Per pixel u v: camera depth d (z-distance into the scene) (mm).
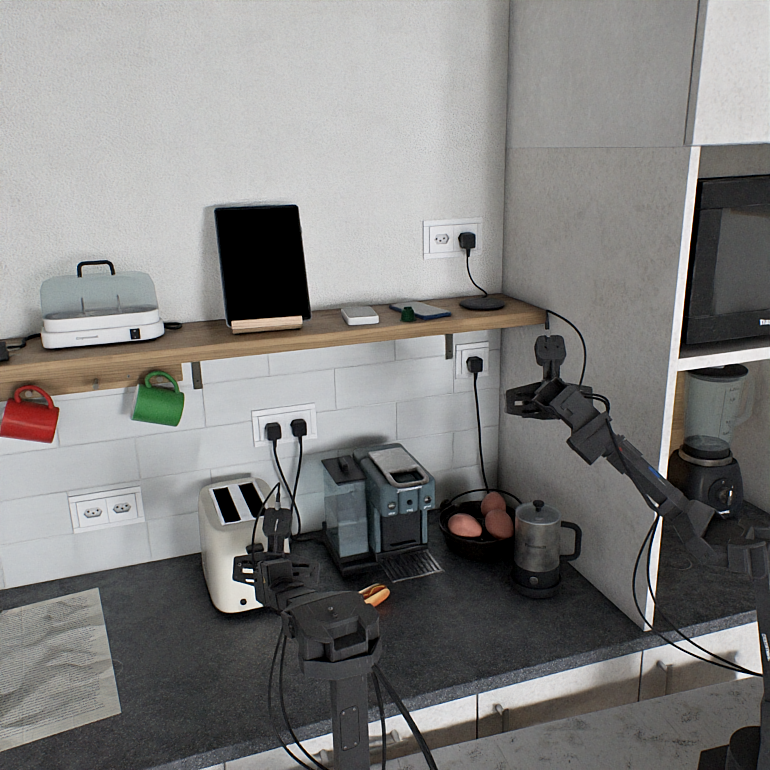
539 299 1669
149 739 1223
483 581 1627
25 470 1593
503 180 1759
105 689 1337
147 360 1397
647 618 1445
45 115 1427
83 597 1610
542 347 1276
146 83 1465
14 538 1627
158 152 1507
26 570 1655
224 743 1210
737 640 1542
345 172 1636
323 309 1709
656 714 1359
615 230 1382
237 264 1513
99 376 1574
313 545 1790
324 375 1747
